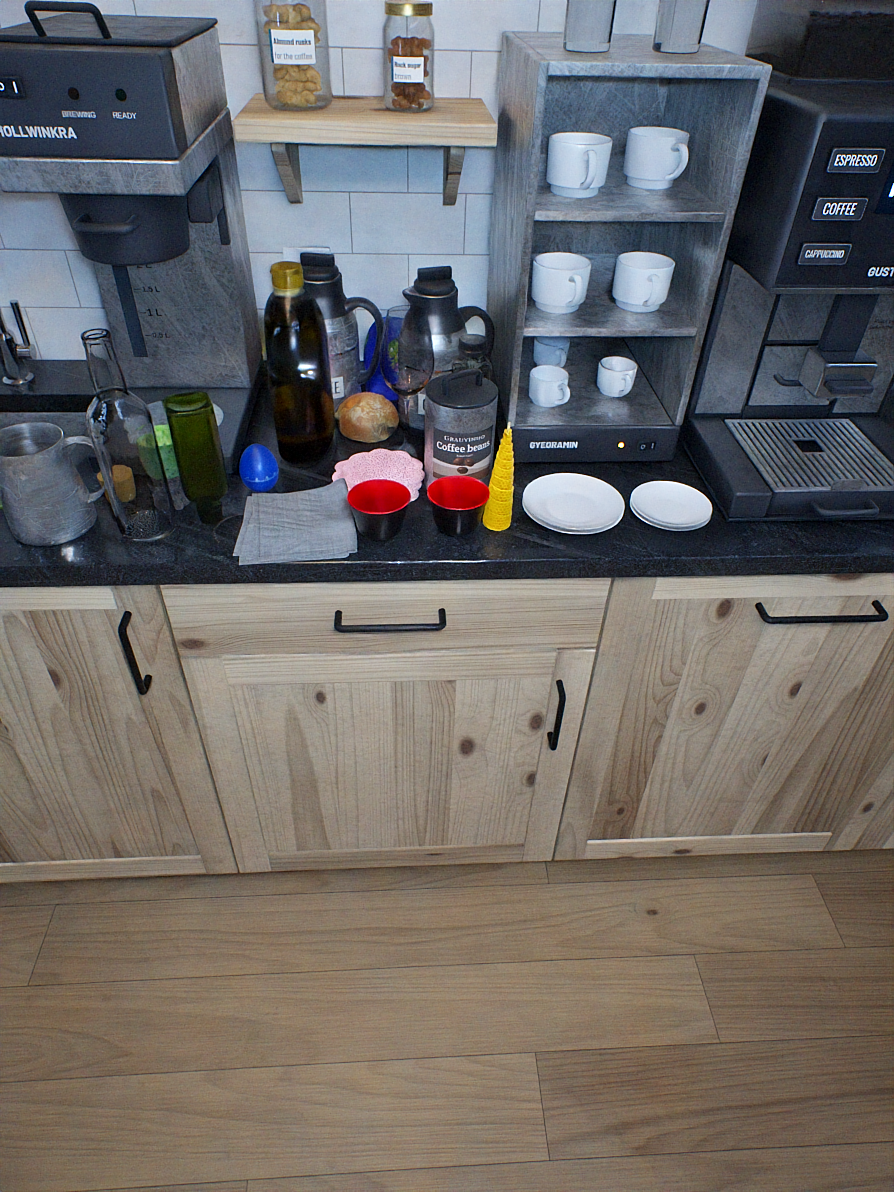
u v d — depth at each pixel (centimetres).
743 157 93.6
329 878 163.3
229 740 127.9
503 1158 126.6
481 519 109.8
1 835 142.8
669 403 119.0
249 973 148.0
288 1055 137.4
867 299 103.6
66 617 109.5
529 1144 128.2
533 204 95.6
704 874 166.2
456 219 134.4
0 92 82.8
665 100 118.7
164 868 152.0
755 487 107.0
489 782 140.8
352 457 116.0
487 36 117.9
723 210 98.6
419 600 110.2
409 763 135.8
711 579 110.8
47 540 101.4
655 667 123.2
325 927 155.2
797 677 126.7
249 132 104.5
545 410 119.6
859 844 160.9
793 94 91.4
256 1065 136.1
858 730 136.9
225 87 114.1
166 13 114.0
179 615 109.5
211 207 103.7
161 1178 123.6
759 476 109.4
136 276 117.1
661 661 122.4
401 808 144.6
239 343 124.7
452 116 109.2
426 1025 141.7
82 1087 132.9
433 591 109.3
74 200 94.1
